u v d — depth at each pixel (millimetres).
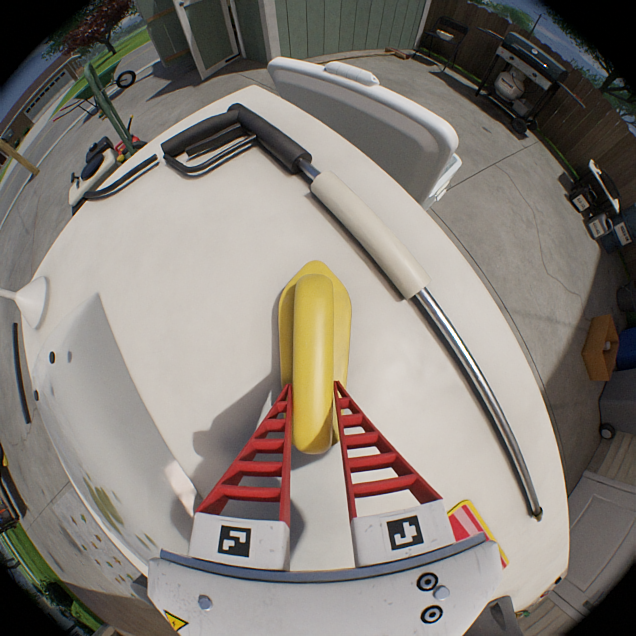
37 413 894
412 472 91
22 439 841
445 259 241
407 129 365
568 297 997
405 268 207
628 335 807
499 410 197
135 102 1312
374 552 60
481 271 1010
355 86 335
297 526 204
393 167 539
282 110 275
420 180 519
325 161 258
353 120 445
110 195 261
